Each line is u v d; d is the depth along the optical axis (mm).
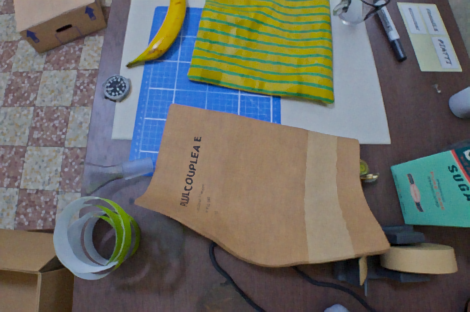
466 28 472
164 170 369
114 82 405
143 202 282
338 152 376
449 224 278
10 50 1308
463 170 254
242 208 346
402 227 331
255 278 334
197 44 424
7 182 1108
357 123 395
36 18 1125
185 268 339
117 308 323
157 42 403
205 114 391
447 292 323
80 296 326
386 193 364
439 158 283
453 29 452
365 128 393
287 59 415
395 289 326
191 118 390
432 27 451
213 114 391
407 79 419
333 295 326
